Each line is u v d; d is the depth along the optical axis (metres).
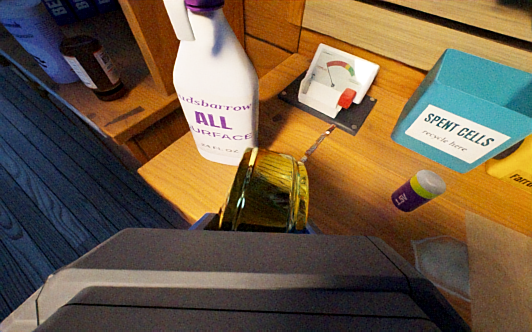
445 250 0.261
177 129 0.552
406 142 0.349
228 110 0.220
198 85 0.203
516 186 0.319
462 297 0.232
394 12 0.354
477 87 0.345
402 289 0.050
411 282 0.052
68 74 0.477
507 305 0.229
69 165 1.185
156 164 0.307
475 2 0.296
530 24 0.280
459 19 0.315
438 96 0.278
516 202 0.311
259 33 0.559
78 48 0.373
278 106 0.402
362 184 0.311
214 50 0.182
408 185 0.265
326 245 0.066
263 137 0.352
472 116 0.271
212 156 0.300
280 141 0.350
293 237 0.070
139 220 1.032
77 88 0.482
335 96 0.389
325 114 0.380
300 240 0.068
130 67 0.544
